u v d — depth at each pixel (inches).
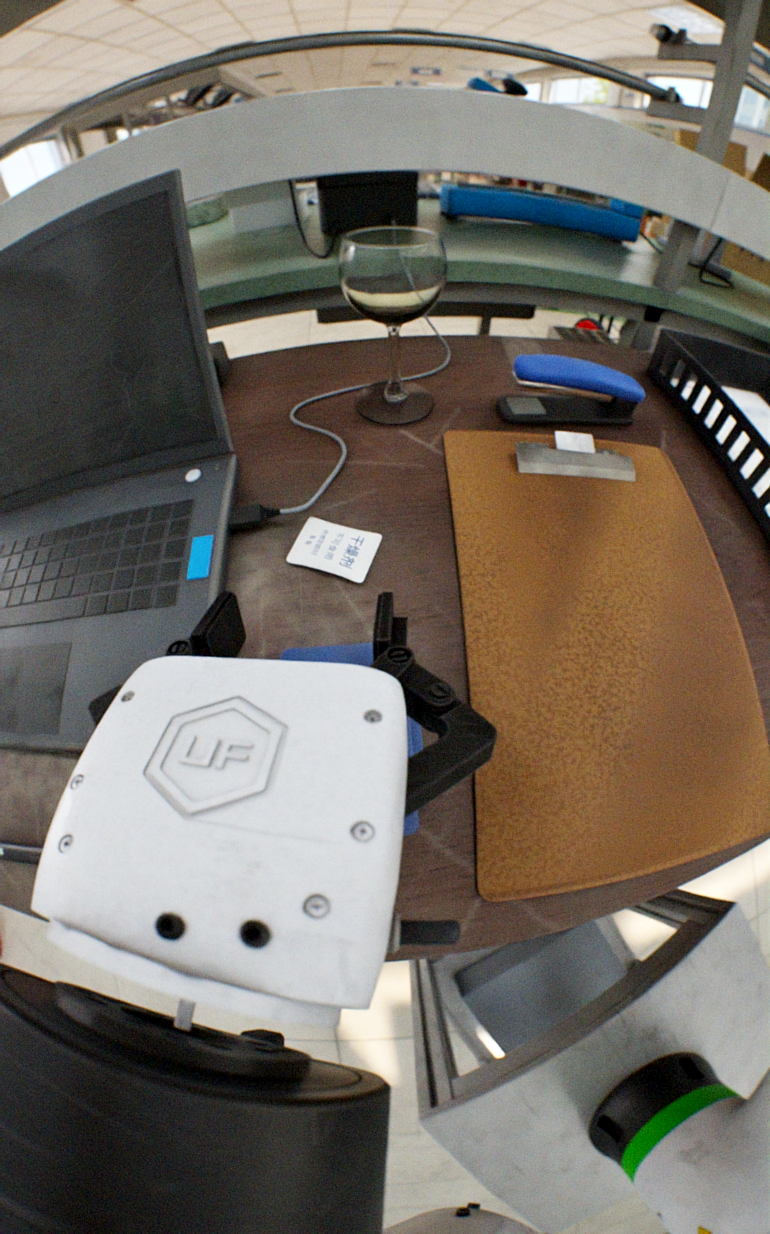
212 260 17.62
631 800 7.56
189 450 11.07
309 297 17.11
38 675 8.39
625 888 6.75
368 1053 22.46
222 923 2.37
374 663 5.89
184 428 10.52
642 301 16.54
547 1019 17.33
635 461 12.23
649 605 9.74
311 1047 22.65
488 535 10.78
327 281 15.84
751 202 8.48
